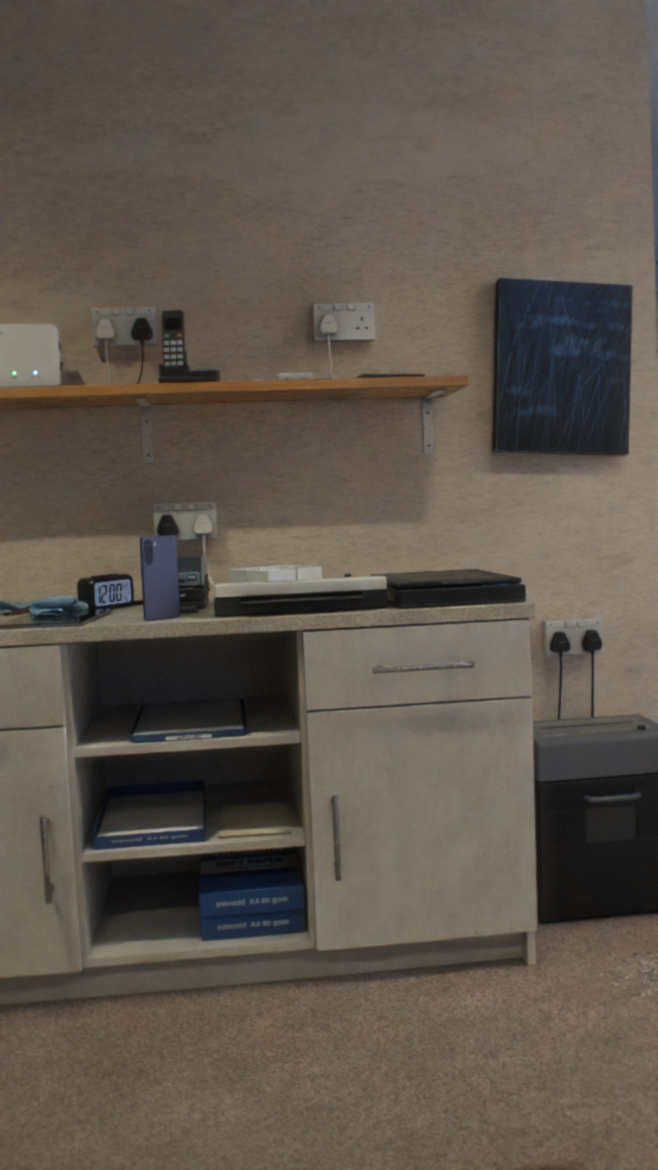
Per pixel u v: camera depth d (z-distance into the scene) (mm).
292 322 2372
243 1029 1828
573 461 2477
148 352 2337
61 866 1893
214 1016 1881
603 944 2119
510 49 2393
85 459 2335
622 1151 1429
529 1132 1486
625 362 2437
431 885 1984
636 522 2507
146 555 1906
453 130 2389
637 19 2426
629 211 2454
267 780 2407
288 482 2396
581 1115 1522
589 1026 1786
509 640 1971
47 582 2342
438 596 1963
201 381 2168
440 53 2373
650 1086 1589
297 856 2265
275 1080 1656
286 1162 1440
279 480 2393
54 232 2293
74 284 2306
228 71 2317
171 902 2205
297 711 2025
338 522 2416
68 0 2263
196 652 2367
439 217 2398
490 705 1975
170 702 2351
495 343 2423
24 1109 1594
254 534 2394
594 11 2412
